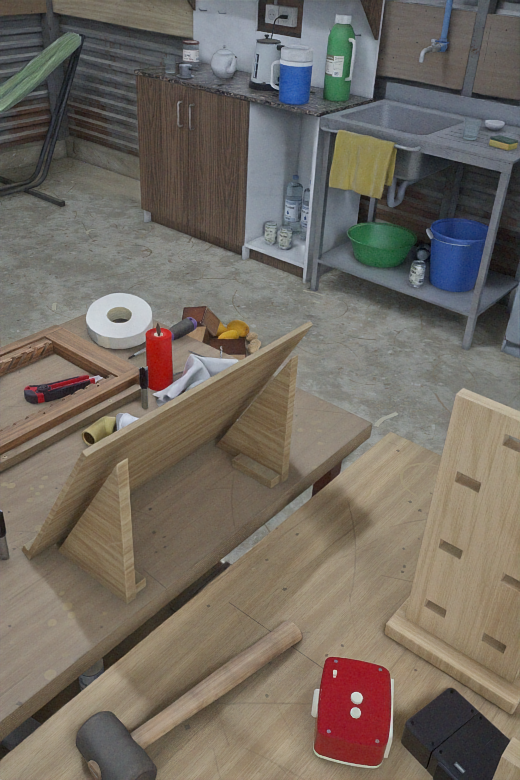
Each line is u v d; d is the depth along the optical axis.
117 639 1.047
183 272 3.878
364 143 3.140
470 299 3.363
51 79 5.165
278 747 0.900
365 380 3.075
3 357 1.563
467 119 3.378
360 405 2.919
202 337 3.092
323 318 3.519
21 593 1.078
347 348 3.291
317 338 3.354
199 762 0.880
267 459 1.306
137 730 0.874
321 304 3.642
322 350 3.266
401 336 3.407
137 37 4.707
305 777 0.871
